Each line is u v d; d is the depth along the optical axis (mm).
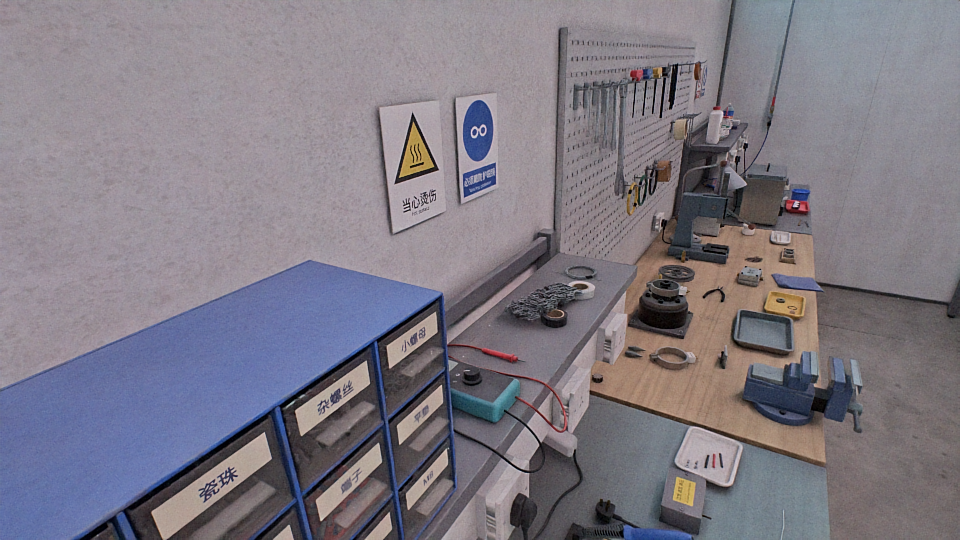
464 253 995
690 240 2416
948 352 3056
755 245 2557
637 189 1904
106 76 425
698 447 1242
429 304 497
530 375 803
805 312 1875
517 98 1068
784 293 1977
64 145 409
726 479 1144
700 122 3388
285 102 580
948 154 3314
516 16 1002
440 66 819
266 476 380
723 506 1080
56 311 425
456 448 656
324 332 418
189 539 327
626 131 1764
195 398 338
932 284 3612
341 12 626
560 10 1173
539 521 1061
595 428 1324
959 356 3012
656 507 1083
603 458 1223
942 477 2167
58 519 249
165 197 484
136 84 446
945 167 3345
